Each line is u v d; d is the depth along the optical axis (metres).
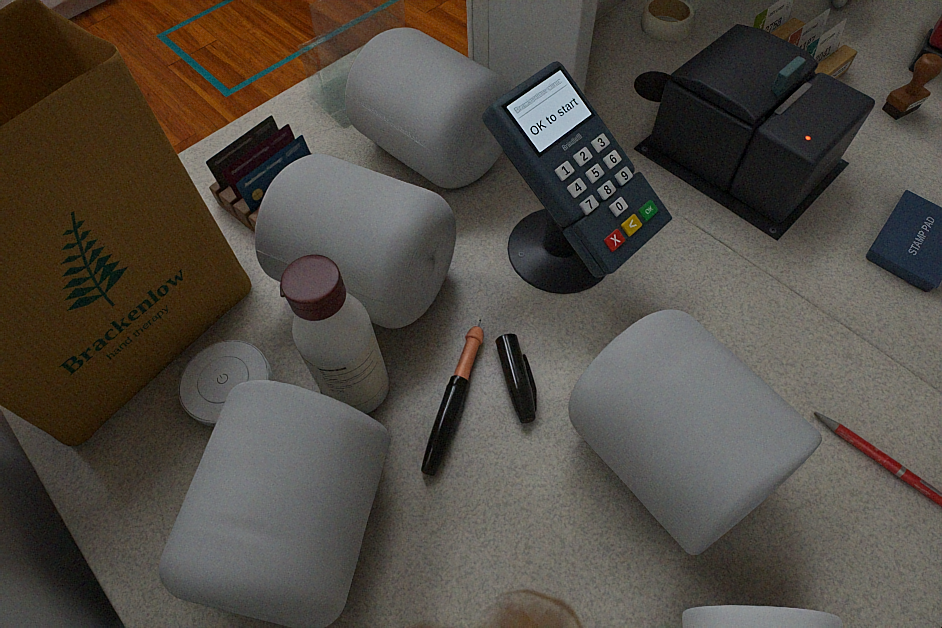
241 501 0.357
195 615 0.435
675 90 0.591
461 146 0.571
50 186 0.371
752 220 0.607
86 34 0.379
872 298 0.559
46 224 0.382
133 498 0.481
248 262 0.601
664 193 0.633
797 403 0.508
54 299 0.415
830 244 0.593
